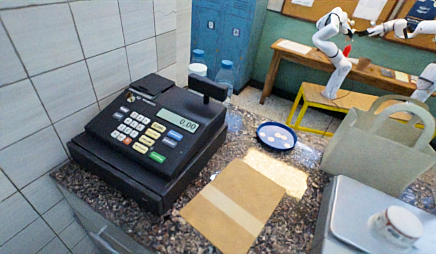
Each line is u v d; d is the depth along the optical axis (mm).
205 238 585
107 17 648
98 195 642
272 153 859
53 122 633
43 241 775
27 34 498
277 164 818
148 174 599
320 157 874
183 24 979
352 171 755
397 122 738
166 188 573
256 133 940
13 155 575
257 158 829
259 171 782
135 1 709
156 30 842
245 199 684
